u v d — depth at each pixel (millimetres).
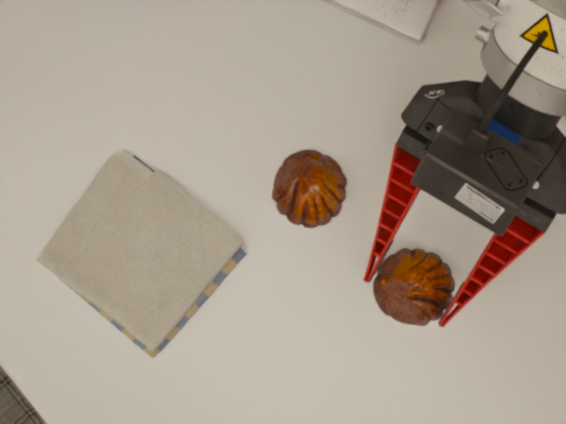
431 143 840
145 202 1075
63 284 1081
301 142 1085
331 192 1063
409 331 1080
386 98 1086
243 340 1080
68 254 1076
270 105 1086
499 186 830
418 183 853
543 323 1080
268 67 1087
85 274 1071
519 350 1080
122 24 1088
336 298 1081
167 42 1087
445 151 837
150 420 1078
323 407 1078
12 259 1082
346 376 1079
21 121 1085
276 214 1083
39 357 1079
